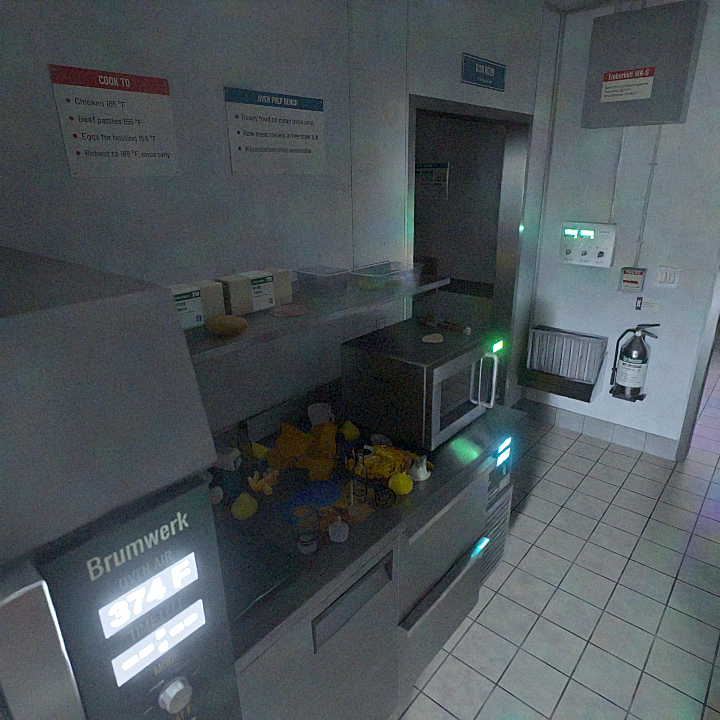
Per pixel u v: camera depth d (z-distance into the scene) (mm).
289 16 1632
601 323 3437
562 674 1959
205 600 690
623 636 2114
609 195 3189
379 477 1601
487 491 1906
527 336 3793
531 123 3088
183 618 667
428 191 4012
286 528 1408
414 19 2087
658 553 2565
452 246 4016
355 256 2123
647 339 3278
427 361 1705
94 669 583
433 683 1932
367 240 2163
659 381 3301
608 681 1929
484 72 2562
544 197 3449
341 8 1786
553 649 2061
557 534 2709
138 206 1397
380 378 1808
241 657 1038
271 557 1299
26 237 1212
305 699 1258
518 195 3230
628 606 2258
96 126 1269
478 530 1922
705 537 2671
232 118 1550
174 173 1448
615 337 3403
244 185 1641
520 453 3487
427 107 2276
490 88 2638
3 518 459
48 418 487
